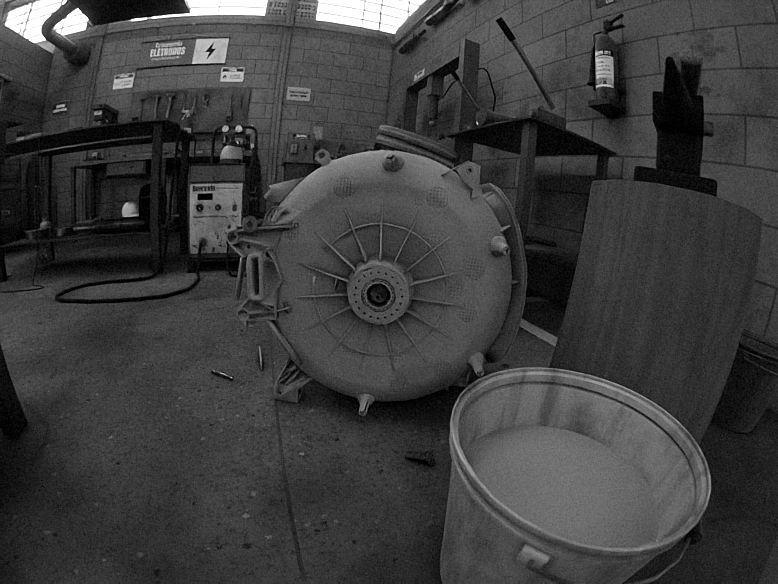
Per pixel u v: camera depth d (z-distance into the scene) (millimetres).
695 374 382
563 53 1405
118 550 270
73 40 2023
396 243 572
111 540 279
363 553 368
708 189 363
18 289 1096
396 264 575
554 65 1490
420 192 530
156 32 2664
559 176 1616
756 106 565
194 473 451
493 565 219
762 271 672
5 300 934
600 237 504
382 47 3745
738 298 342
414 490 490
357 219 553
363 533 401
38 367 584
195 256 1669
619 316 462
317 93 3706
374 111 4022
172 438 515
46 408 464
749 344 652
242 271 589
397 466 543
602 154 1216
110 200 3169
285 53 3364
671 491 237
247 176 1821
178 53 2892
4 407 337
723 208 320
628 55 1038
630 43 1004
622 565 156
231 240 573
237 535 361
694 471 213
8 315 807
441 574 329
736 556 241
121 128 1325
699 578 240
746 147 656
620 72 1111
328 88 3728
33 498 268
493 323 596
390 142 607
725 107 691
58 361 640
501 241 542
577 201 1519
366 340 624
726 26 541
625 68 1078
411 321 614
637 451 319
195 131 3258
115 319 967
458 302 581
